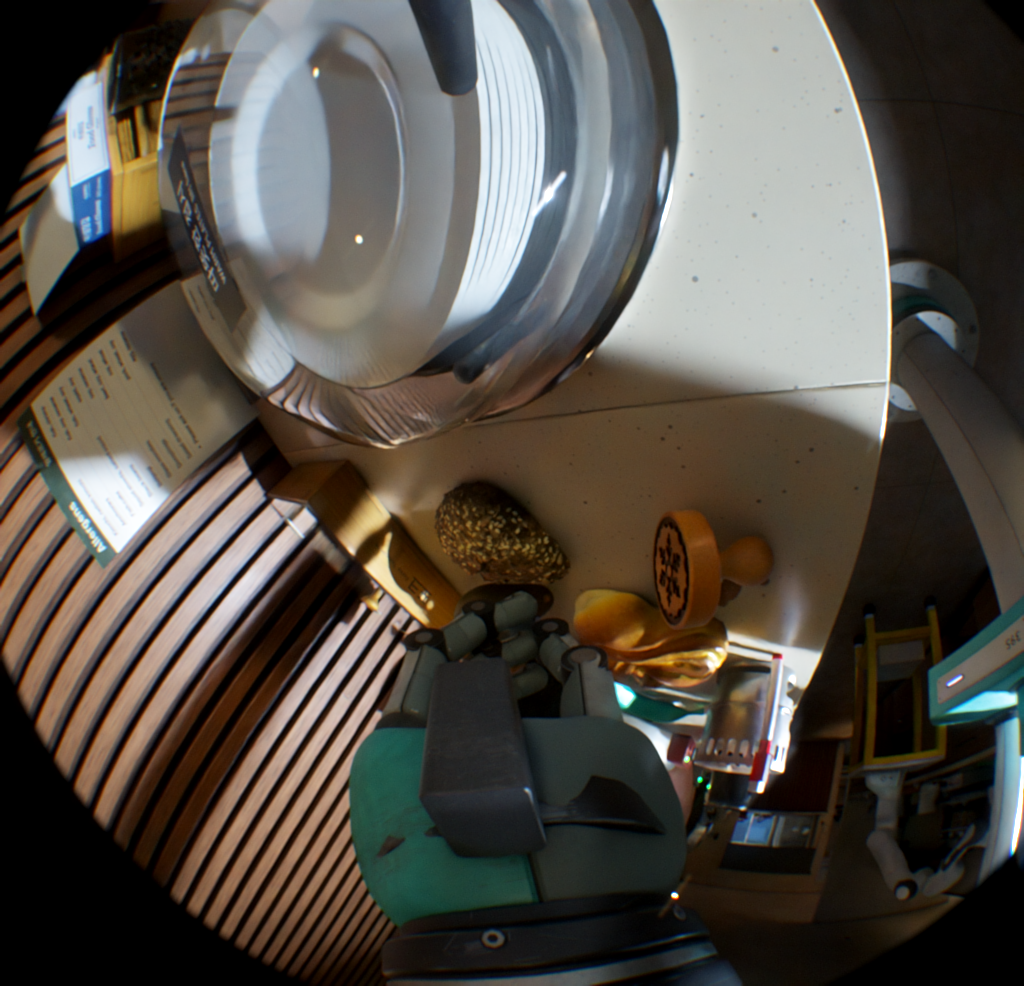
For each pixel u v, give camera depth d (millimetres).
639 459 197
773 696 242
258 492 406
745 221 109
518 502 265
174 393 267
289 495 325
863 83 402
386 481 333
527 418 212
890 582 1232
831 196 90
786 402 145
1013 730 139
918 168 463
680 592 169
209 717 255
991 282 499
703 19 65
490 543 248
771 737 215
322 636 467
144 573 238
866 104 435
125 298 220
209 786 197
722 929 894
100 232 133
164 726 191
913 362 595
